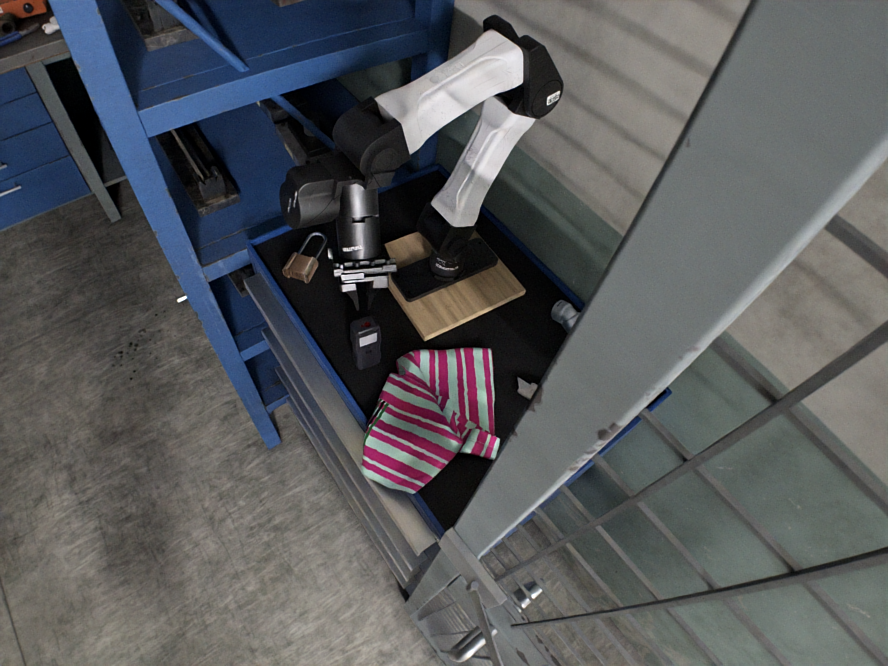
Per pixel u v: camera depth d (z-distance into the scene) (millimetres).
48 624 1303
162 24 729
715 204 104
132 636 1320
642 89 629
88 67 566
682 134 103
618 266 136
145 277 2037
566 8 662
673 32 558
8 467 1542
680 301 124
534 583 540
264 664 1323
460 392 803
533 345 869
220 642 1342
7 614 1298
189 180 1026
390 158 573
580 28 660
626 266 134
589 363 167
